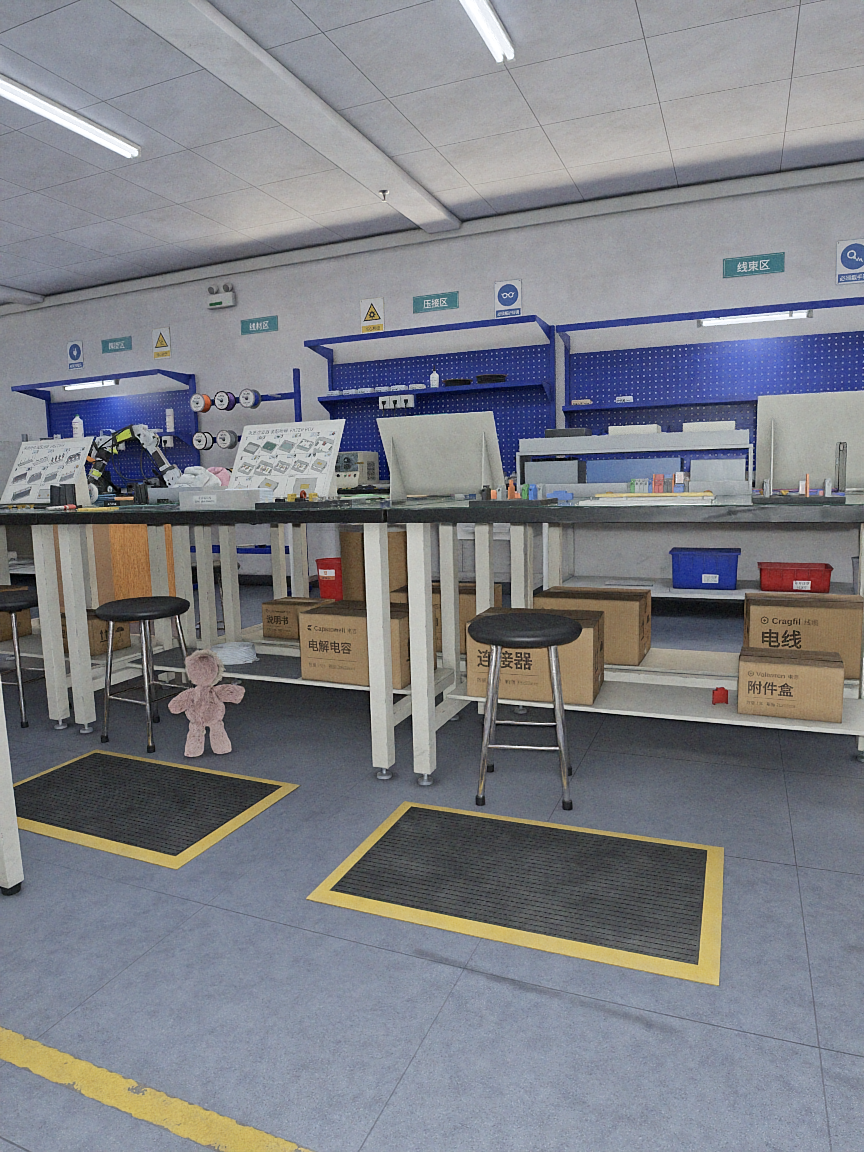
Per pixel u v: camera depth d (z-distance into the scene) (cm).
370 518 198.5
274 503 217.9
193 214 492.4
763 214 450.1
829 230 437.5
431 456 275.3
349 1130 95.6
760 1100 98.0
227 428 623.2
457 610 260.5
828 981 121.1
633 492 209.8
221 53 295.3
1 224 493.4
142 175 426.0
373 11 280.9
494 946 134.5
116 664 287.1
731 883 152.6
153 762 227.8
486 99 351.8
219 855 170.6
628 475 248.7
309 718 269.9
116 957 133.2
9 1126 96.2
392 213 503.7
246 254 584.2
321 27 290.2
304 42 300.1
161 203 470.4
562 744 189.5
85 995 122.8
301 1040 112.2
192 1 262.7
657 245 476.2
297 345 587.5
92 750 241.2
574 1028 113.2
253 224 516.3
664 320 439.4
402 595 287.8
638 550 505.6
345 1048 110.4
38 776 217.7
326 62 315.7
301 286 579.6
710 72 329.2
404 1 275.3
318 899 151.0
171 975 128.0
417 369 546.1
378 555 204.0
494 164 427.5
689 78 334.5
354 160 402.9
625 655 257.5
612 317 492.8
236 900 151.6
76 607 252.5
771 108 363.0
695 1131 93.6
